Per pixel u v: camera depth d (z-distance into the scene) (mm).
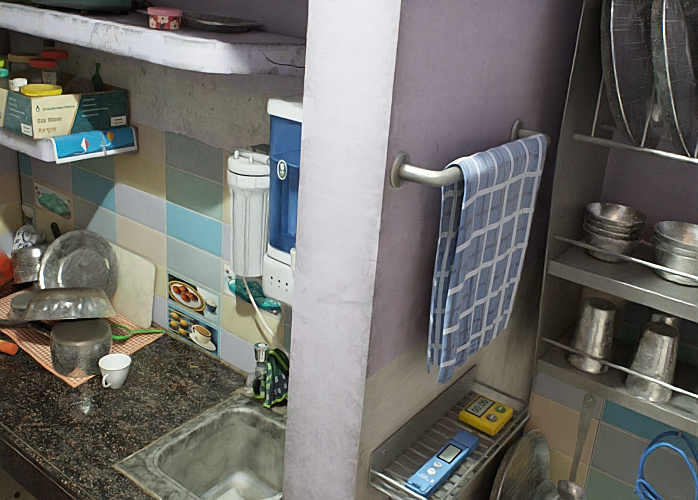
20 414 1720
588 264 1110
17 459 1640
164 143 1961
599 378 1156
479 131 923
